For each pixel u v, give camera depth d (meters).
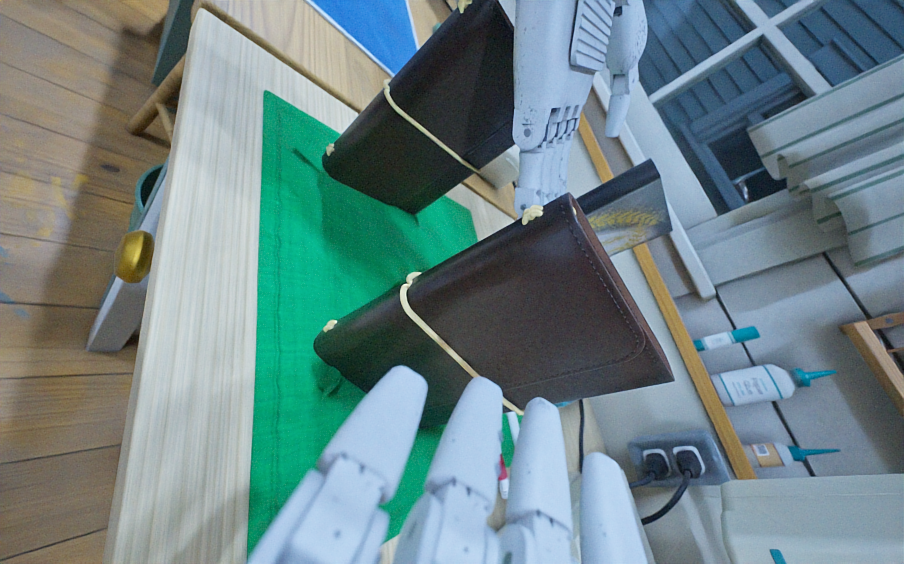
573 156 0.640
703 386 0.451
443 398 0.192
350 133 0.234
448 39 0.185
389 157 0.251
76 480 0.540
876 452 0.402
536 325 0.137
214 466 0.139
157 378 0.136
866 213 0.364
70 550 0.510
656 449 0.439
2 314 0.545
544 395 0.173
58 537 0.506
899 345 0.405
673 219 0.552
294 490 0.158
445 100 0.215
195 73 0.203
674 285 0.555
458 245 0.387
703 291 0.510
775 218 0.500
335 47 0.343
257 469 0.150
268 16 0.278
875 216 0.364
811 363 0.449
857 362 0.424
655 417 0.484
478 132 0.246
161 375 0.137
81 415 0.570
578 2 0.126
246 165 0.207
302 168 0.241
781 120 0.494
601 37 0.164
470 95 0.216
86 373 0.593
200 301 0.158
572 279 0.118
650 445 0.444
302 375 0.182
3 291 0.555
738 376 0.448
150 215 0.352
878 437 0.403
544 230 0.111
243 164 0.205
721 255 0.520
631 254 0.543
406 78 0.202
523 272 0.121
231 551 0.133
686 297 0.552
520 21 0.137
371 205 0.288
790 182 0.458
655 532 0.461
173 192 0.168
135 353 0.654
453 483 0.058
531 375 0.160
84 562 0.516
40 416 0.536
